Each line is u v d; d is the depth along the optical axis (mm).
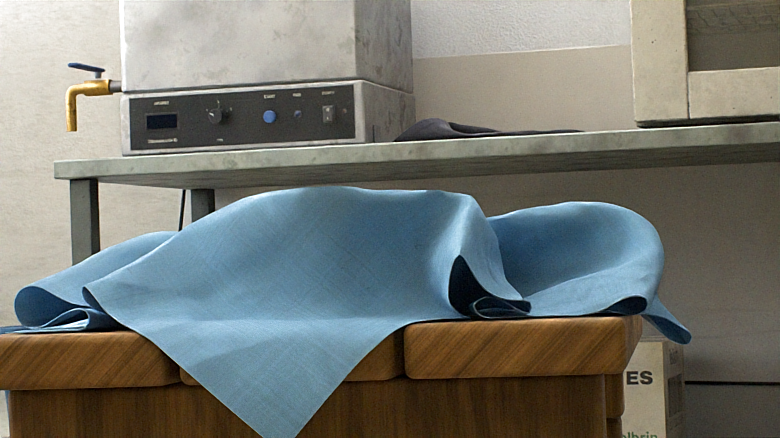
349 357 760
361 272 814
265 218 820
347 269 812
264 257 821
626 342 763
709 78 2448
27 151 3104
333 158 2467
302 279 816
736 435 2839
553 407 784
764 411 2829
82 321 932
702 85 2451
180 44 2718
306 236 813
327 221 809
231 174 2610
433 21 2971
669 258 2869
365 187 2996
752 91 2434
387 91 2761
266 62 2683
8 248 3104
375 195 806
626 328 770
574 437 783
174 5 2721
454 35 2962
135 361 786
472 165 2600
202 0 2710
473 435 789
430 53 2972
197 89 2714
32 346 792
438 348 767
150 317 808
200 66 2709
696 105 2452
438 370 767
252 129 2684
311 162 2474
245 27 2692
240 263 824
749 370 2836
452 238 782
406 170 2671
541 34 2926
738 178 2844
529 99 2911
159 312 813
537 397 785
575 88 2893
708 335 2852
